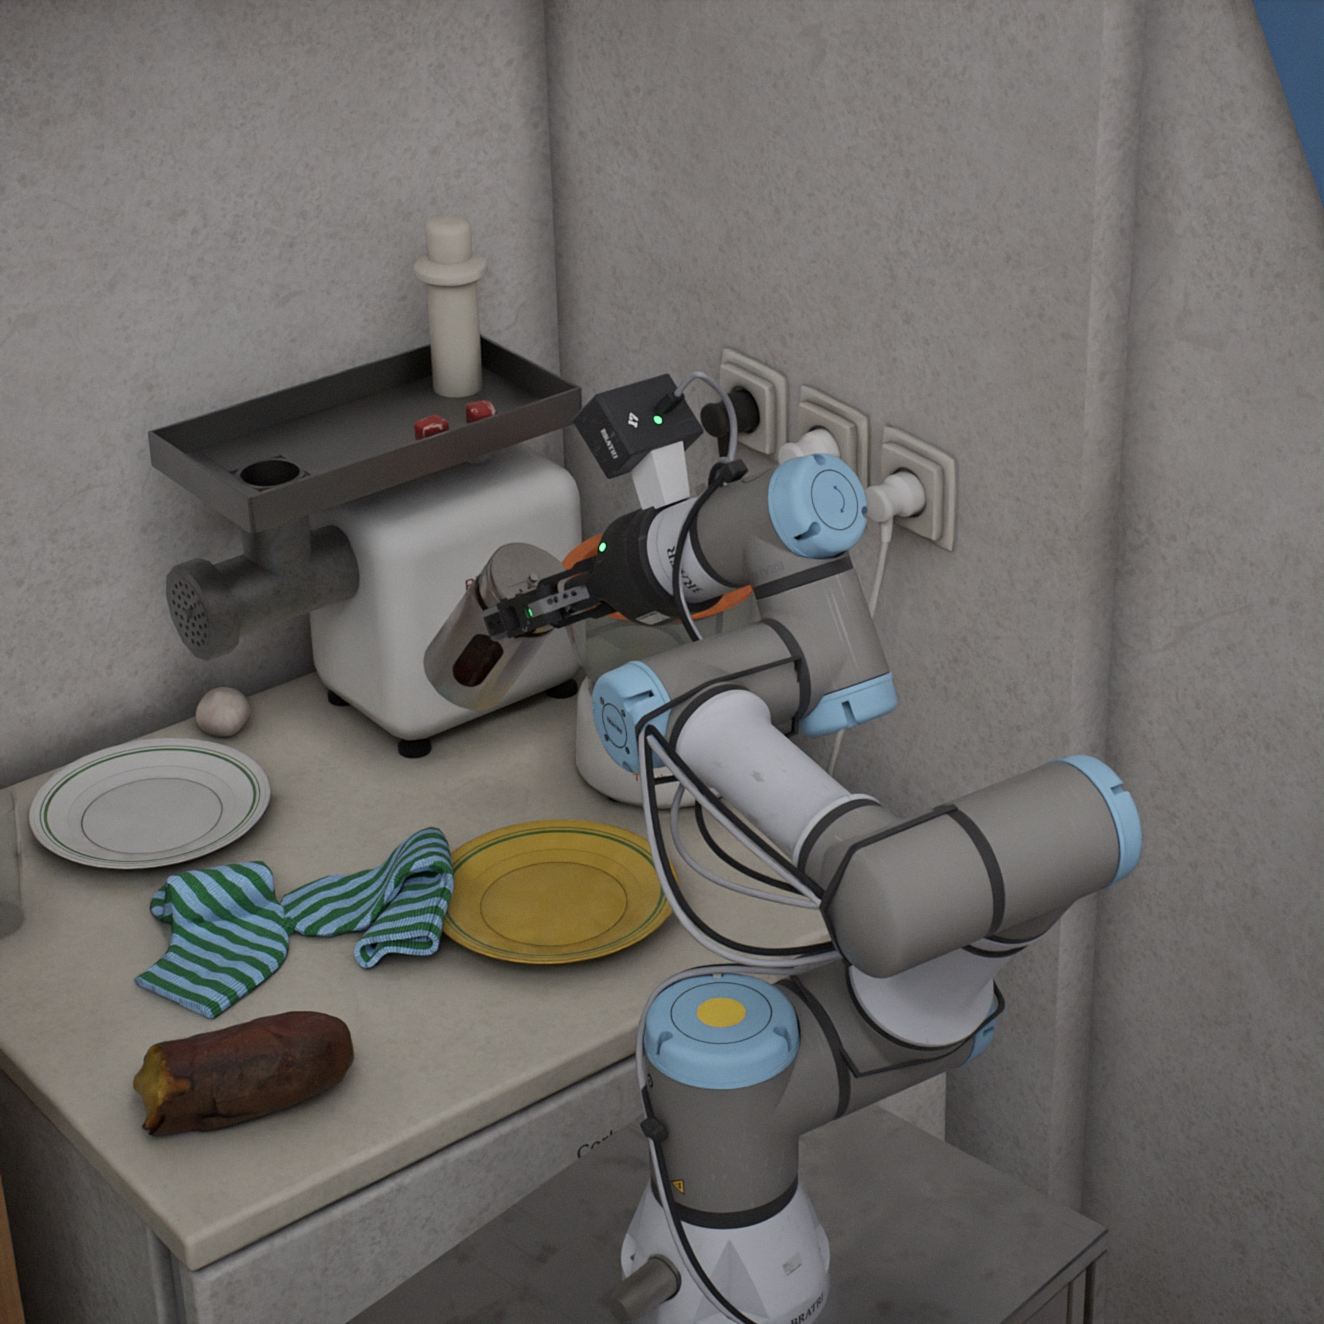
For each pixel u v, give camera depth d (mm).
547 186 2500
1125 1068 2293
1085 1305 1824
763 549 1702
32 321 2228
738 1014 1676
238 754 2341
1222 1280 2275
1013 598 2164
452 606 2315
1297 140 1856
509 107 2444
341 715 2428
